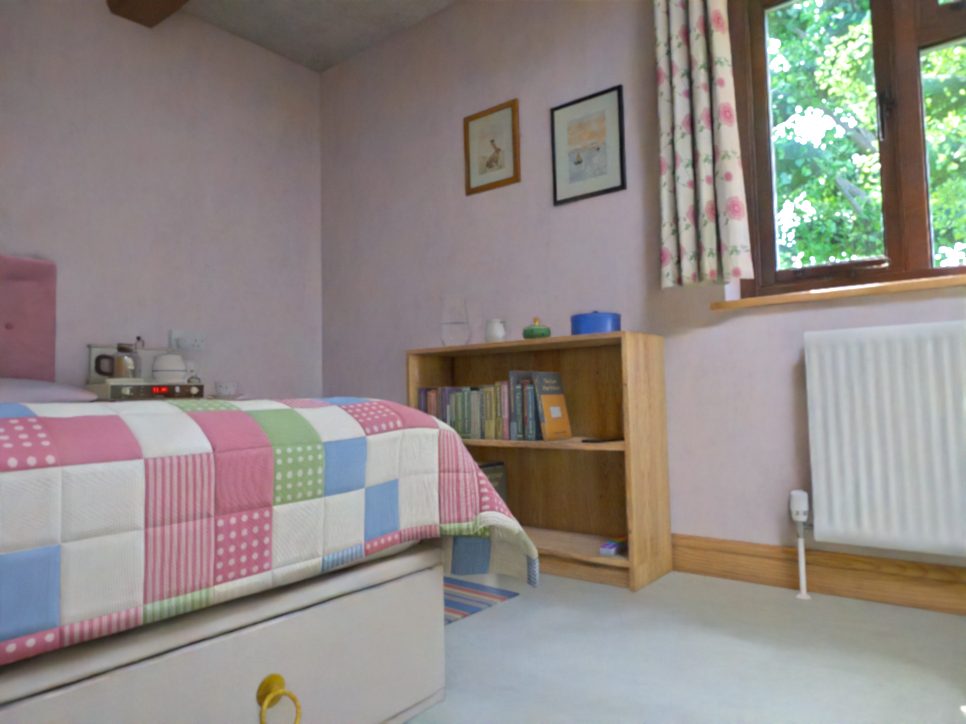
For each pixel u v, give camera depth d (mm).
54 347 2333
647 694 1260
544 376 2217
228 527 785
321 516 894
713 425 2080
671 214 2034
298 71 3327
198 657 769
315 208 3365
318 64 3341
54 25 2455
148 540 712
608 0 2367
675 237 2031
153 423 766
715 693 1258
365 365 3135
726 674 1341
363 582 976
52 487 643
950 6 1861
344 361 3234
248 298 3034
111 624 682
